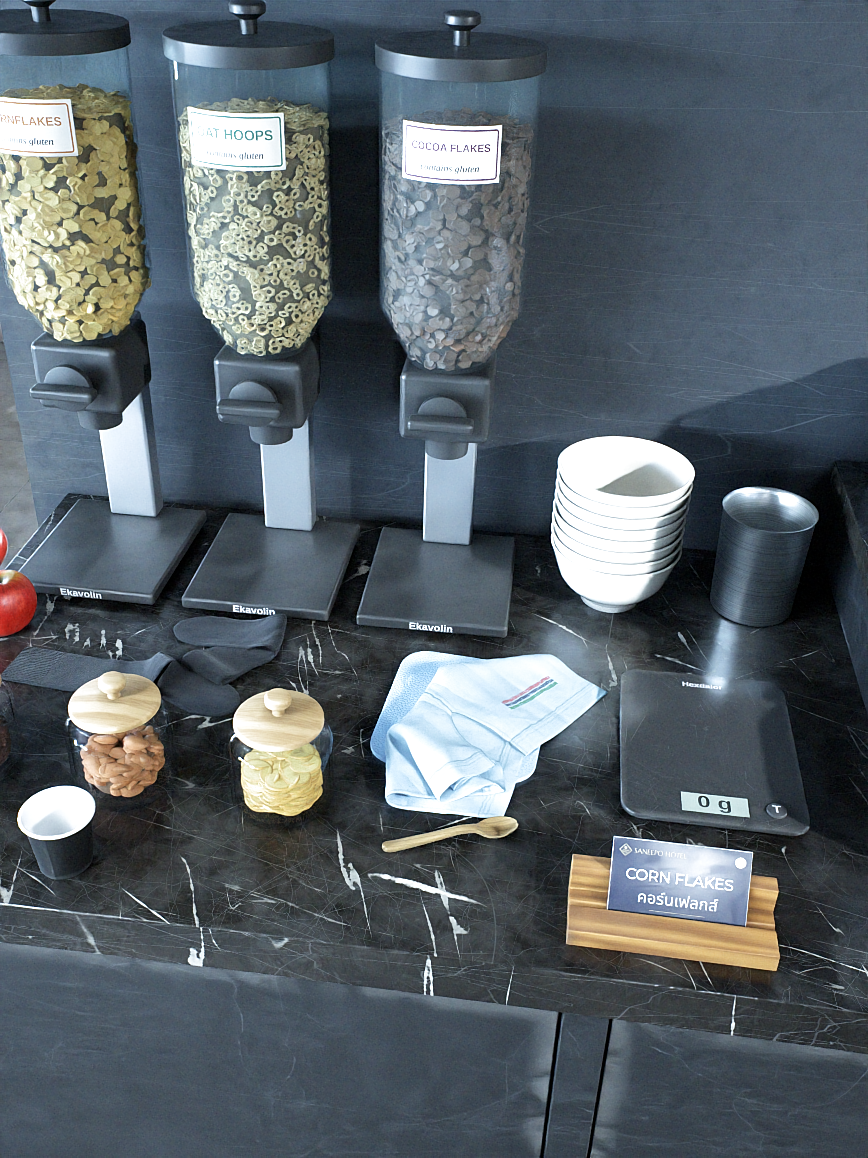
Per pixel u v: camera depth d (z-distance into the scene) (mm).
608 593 1301
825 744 1167
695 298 1310
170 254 1362
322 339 1394
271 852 1025
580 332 1348
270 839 1038
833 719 1200
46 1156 1231
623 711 1173
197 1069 1116
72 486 1553
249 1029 1073
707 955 934
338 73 1232
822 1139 1048
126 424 1400
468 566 1391
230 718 1175
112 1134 1194
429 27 1197
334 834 1045
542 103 1221
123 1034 1101
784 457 1399
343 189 1295
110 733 1015
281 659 1260
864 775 1130
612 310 1329
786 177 1229
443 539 1428
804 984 924
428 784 1086
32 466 1544
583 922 948
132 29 1236
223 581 1349
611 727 1179
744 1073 1014
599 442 1344
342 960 953
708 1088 1031
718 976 928
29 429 1514
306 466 1398
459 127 1045
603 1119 1075
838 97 1183
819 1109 1026
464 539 1425
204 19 1221
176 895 982
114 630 1297
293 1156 1174
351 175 1286
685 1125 1064
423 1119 1112
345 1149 1156
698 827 1065
